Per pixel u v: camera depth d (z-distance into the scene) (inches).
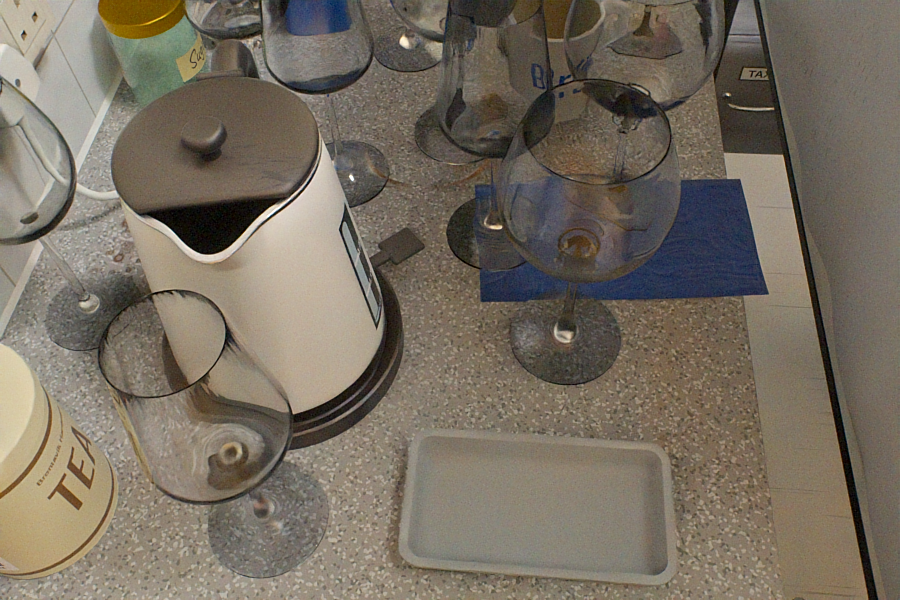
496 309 26.13
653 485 22.31
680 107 31.08
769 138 75.00
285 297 19.47
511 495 22.50
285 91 19.45
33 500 19.23
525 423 23.84
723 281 26.38
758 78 69.54
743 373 24.55
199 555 21.94
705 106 31.06
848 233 27.98
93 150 30.73
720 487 22.57
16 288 26.93
